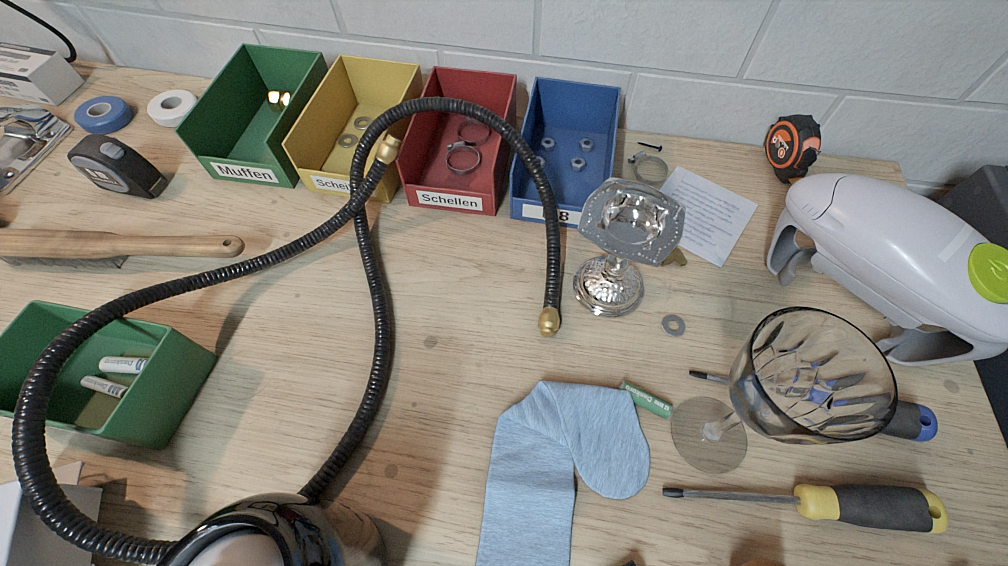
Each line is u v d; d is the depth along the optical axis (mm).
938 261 357
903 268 367
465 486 385
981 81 514
